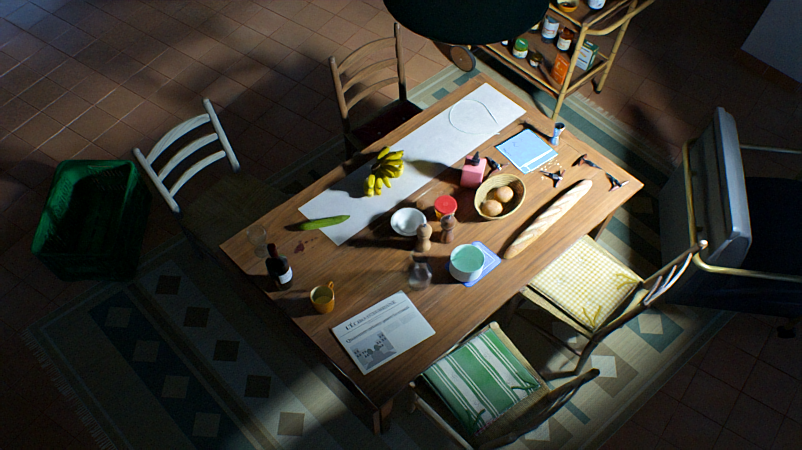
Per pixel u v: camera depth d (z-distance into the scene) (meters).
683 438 2.974
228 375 3.085
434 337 2.415
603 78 3.897
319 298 2.480
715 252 2.683
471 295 2.503
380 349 2.382
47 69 4.048
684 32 4.305
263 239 2.613
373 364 2.353
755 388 3.098
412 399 2.783
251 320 3.227
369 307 2.472
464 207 2.705
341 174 2.779
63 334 3.174
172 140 2.768
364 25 4.289
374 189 2.741
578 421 3.003
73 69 4.051
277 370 3.101
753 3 4.459
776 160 3.784
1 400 3.011
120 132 3.809
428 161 2.819
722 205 2.679
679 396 3.073
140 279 3.330
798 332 3.246
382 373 2.343
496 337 2.683
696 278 2.894
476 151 2.633
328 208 2.690
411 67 4.107
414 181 2.765
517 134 2.894
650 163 3.754
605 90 4.036
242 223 2.999
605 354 3.168
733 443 2.967
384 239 2.622
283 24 4.284
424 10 1.594
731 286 2.956
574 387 2.352
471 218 2.679
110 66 4.069
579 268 2.868
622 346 3.190
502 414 2.557
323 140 3.803
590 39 4.258
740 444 2.965
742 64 4.163
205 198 3.059
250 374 3.089
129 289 3.301
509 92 3.029
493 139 2.888
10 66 4.055
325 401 3.030
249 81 4.025
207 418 2.982
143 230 3.469
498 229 2.654
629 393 3.073
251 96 3.964
